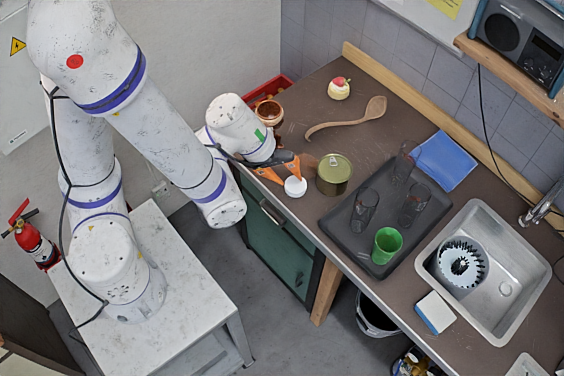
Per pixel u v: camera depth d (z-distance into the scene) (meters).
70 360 1.776
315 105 1.529
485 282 1.363
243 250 2.239
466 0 1.077
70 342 1.946
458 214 1.305
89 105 0.573
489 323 1.287
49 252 1.618
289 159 1.177
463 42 0.968
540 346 1.076
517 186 1.333
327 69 1.630
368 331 1.929
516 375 1.063
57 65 0.484
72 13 0.461
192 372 1.610
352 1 1.463
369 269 1.207
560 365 1.013
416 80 1.467
